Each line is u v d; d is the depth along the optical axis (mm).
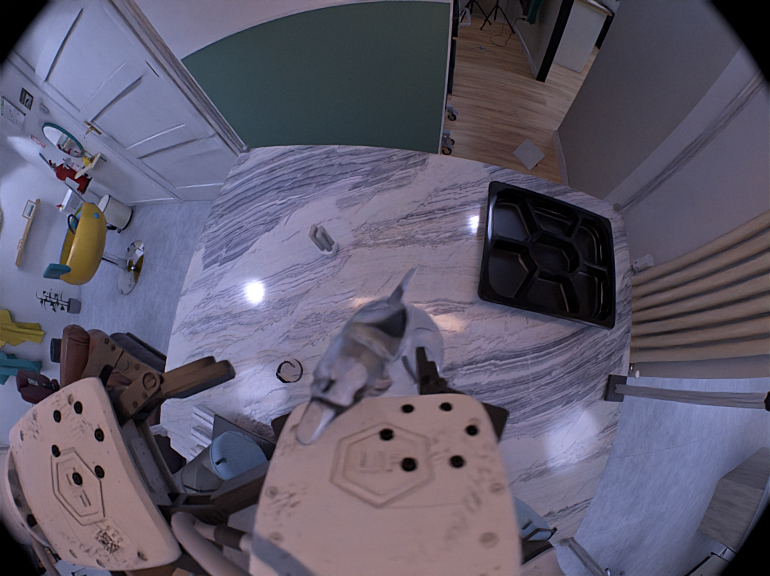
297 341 481
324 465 81
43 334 1106
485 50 1637
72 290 1599
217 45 391
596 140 823
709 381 735
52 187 1020
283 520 58
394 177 539
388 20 349
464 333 448
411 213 513
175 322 530
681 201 369
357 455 86
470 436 89
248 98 623
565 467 355
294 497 67
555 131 1257
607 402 371
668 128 347
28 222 794
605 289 402
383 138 774
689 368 311
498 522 52
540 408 396
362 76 530
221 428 421
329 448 89
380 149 563
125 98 497
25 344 846
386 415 107
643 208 563
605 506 751
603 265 413
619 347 392
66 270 802
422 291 475
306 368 467
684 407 769
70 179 881
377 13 333
